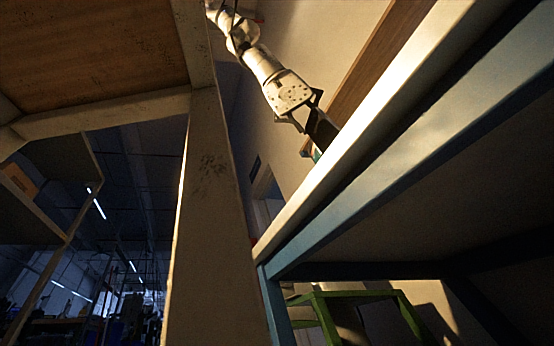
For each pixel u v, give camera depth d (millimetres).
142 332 4373
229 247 62
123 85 211
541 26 128
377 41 711
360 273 571
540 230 453
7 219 804
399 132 212
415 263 615
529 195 344
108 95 219
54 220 7964
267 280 522
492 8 142
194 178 90
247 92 3376
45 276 872
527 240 469
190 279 56
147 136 5001
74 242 8781
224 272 56
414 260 617
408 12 651
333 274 561
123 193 6780
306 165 1501
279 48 2153
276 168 2026
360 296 658
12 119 215
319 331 1628
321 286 759
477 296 547
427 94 188
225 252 61
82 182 6253
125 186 6494
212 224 69
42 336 1567
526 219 419
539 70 128
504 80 142
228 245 62
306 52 1606
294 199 358
